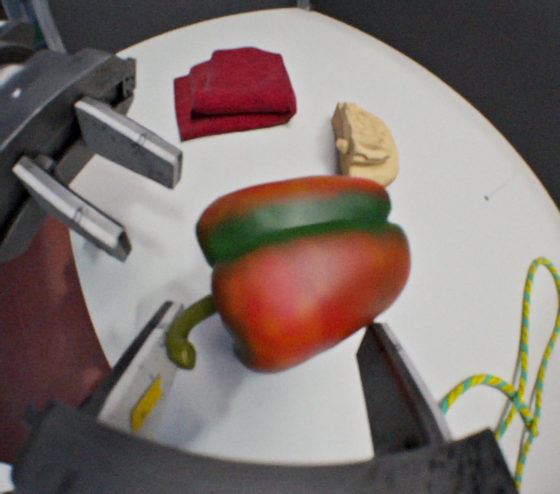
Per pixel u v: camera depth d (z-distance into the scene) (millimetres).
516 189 289
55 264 930
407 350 191
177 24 436
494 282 220
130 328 186
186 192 241
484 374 173
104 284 198
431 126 318
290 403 172
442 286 216
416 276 219
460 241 238
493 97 319
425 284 216
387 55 423
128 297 196
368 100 326
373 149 214
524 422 148
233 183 247
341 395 176
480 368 182
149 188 241
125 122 82
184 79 322
